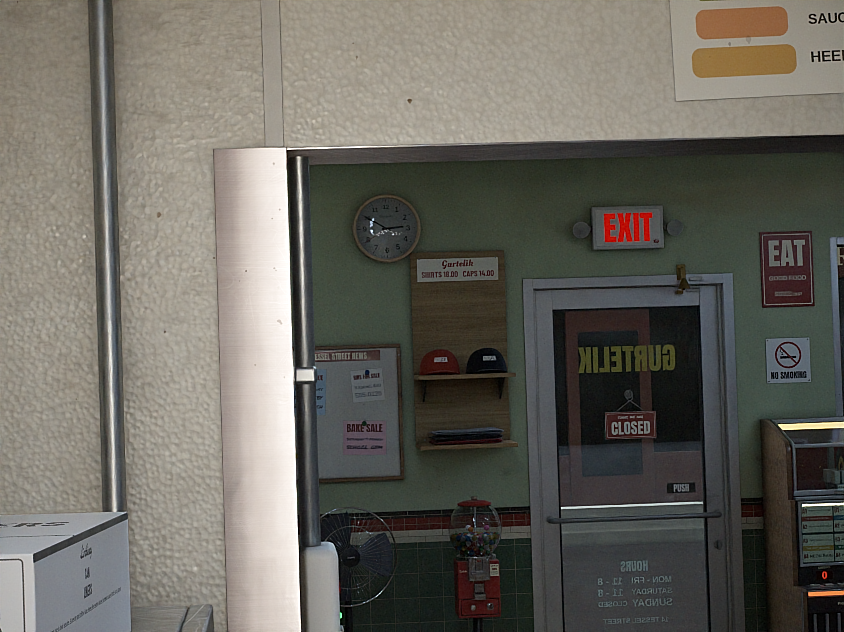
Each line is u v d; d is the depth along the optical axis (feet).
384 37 5.317
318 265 27.427
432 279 27.485
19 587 3.653
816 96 5.407
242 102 5.283
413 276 27.467
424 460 27.475
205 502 5.249
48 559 3.781
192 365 5.255
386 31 5.318
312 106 5.297
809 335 27.951
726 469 27.956
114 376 5.157
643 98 5.369
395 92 5.316
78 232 5.240
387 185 27.532
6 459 5.210
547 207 27.702
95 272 5.241
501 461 27.559
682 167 27.868
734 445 27.811
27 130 5.236
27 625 3.651
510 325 27.618
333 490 27.364
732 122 5.387
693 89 5.376
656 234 27.661
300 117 5.294
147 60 5.266
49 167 5.239
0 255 5.223
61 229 5.237
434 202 27.578
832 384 27.959
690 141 5.404
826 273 27.993
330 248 27.447
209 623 4.860
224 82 5.281
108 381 5.156
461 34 5.334
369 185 27.512
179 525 5.242
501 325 27.547
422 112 5.320
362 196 27.500
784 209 27.969
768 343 27.889
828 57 5.408
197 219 5.266
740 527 27.788
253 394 5.257
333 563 5.349
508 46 5.343
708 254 27.866
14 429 5.214
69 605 3.953
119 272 5.191
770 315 27.914
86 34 5.255
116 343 5.165
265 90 5.284
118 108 5.257
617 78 5.365
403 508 27.435
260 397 5.258
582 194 27.746
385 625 27.367
